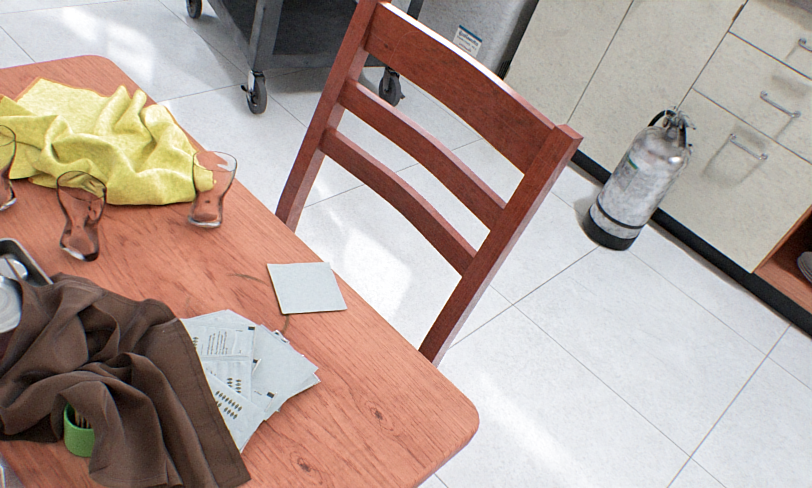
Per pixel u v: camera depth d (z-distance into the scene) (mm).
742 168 2282
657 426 1879
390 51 1101
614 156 2561
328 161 2296
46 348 590
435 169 1103
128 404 624
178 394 646
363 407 718
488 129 1030
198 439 621
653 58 2351
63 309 612
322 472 653
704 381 2062
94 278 736
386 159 2400
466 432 734
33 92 919
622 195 2279
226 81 2455
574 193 2596
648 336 2134
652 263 2419
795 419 2059
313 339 763
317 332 771
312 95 2553
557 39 2554
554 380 1889
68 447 595
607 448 1774
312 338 763
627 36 2384
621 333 2108
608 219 2341
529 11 2699
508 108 993
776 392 2121
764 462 1899
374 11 1087
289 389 689
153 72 2366
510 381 1841
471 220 2293
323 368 739
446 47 1038
